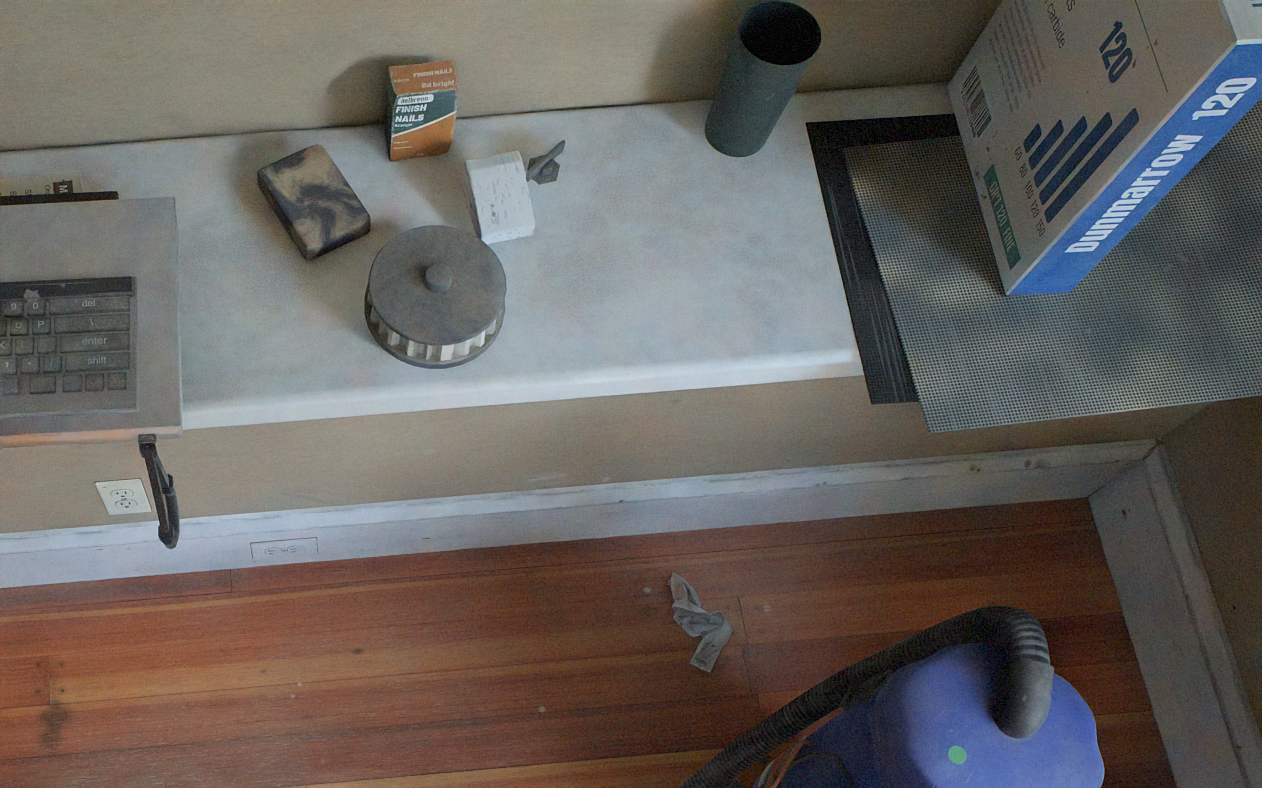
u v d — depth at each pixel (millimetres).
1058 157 994
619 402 1732
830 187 1121
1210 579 1941
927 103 1152
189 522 1976
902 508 2162
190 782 2031
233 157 1133
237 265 1097
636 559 2154
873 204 1113
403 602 2130
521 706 2071
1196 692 1963
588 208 1116
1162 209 1111
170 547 1141
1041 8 1003
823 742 1673
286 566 2150
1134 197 957
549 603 2129
